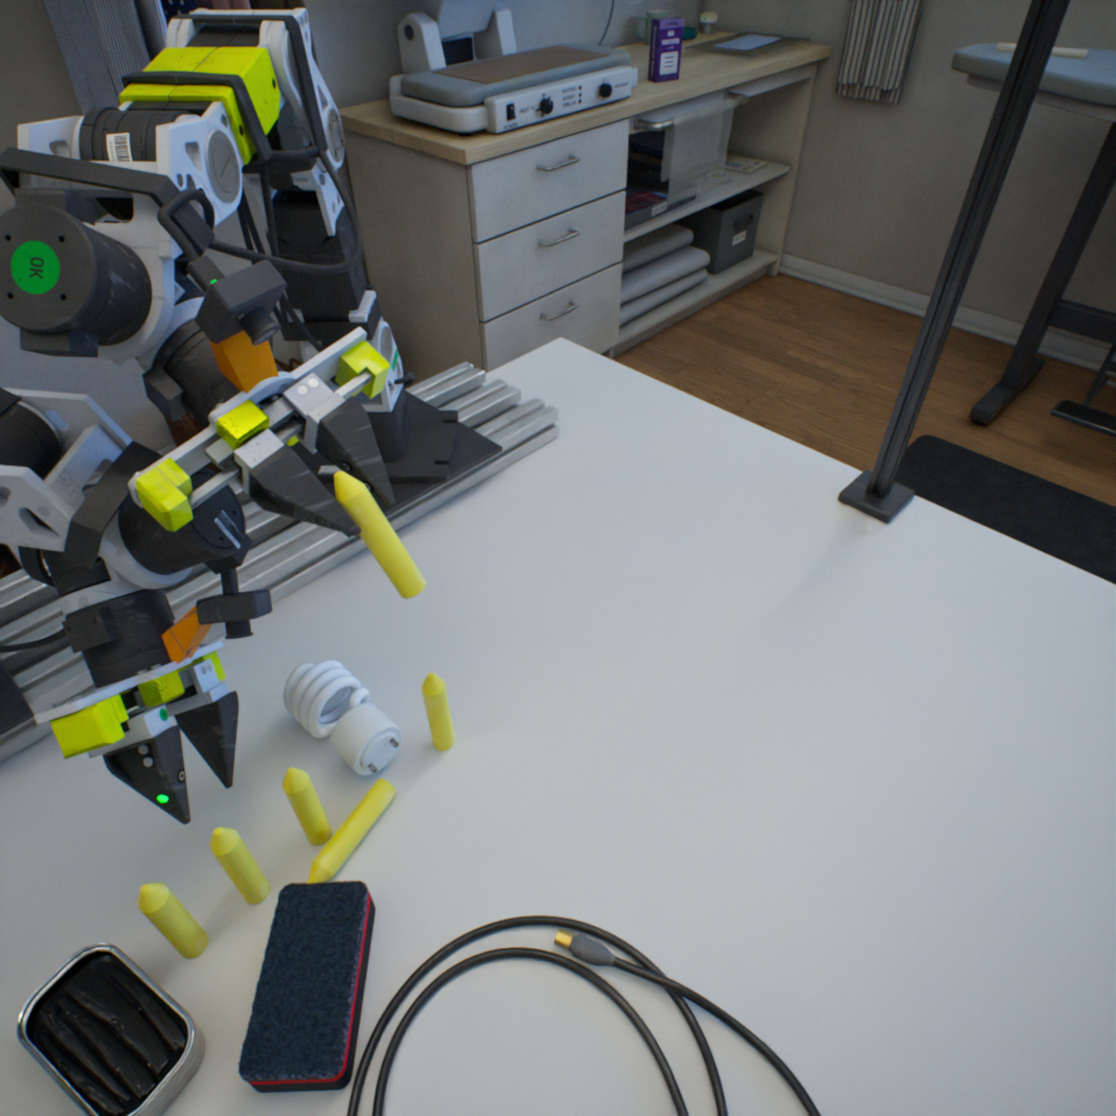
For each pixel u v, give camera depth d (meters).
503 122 1.796
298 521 0.799
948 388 2.466
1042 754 0.601
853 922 0.508
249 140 0.467
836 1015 0.468
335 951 0.471
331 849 0.532
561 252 2.124
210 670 0.530
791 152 2.832
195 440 0.404
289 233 0.627
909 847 0.546
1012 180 2.455
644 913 0.515
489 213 1.876
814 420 2.338
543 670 0.669
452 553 0.783
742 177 2.762
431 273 2.089
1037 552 0.773
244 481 0.424
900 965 0.489
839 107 2.708
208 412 0.415
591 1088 0.442
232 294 0.359
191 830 0.563
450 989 0.482
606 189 2.136
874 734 0.616
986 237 2.588
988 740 0.611
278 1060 0.429
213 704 0.512
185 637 0.474
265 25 0.492
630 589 0.741
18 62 1.543
